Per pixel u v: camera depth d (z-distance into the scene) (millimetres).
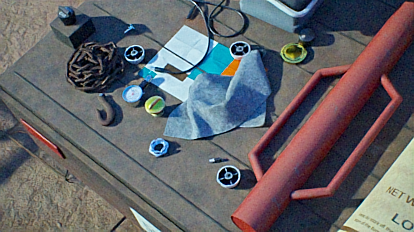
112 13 1845
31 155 2777
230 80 1617
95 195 2618
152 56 1733
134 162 1552
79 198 2621
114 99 1671
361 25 1690
